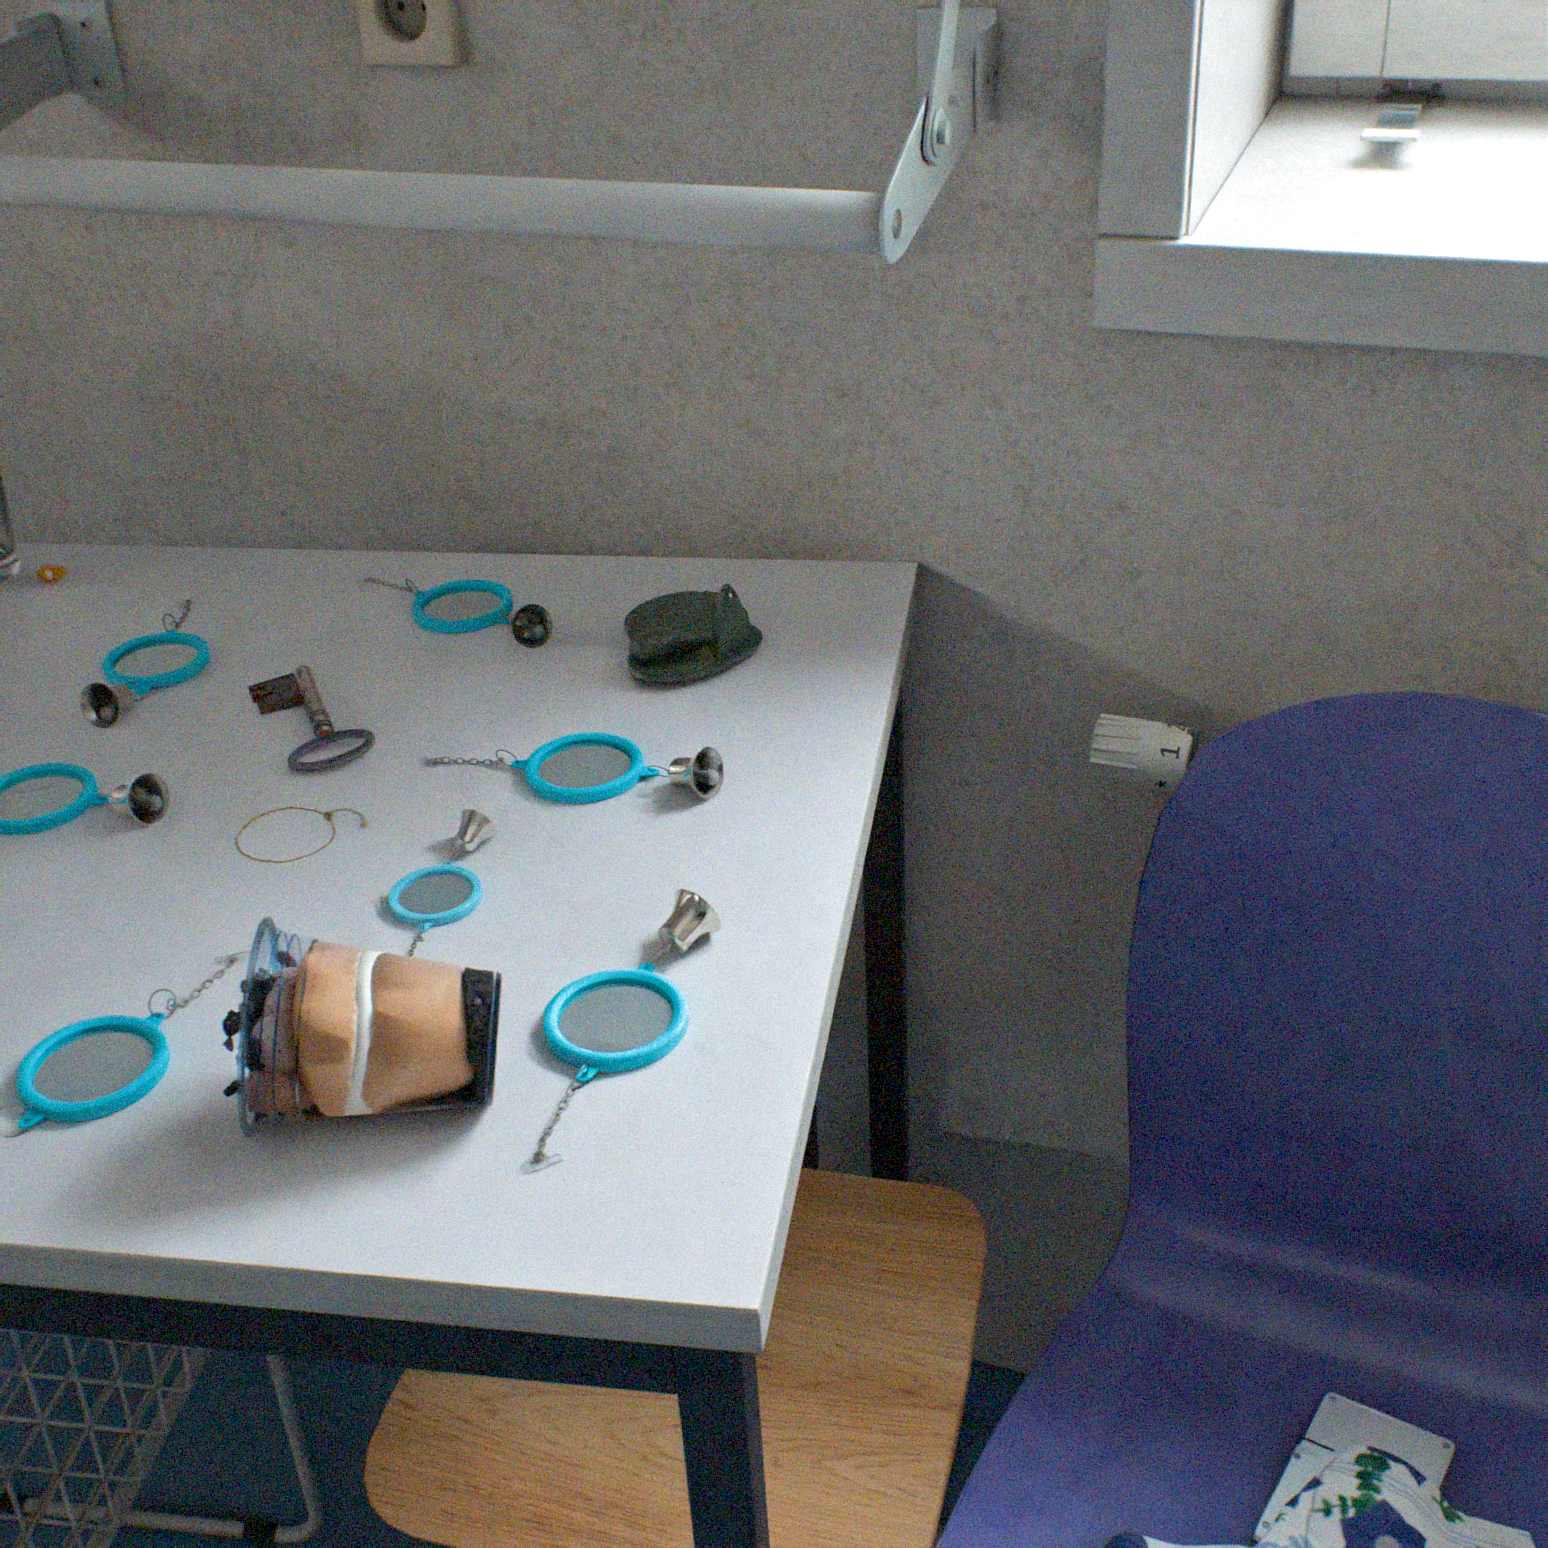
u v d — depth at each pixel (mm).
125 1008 929
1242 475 1212
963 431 1266
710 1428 799
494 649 1244
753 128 1213
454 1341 804
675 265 1281
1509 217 1142
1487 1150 1179
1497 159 1261
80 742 1165
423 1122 845
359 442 1453
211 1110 860
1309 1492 1099
